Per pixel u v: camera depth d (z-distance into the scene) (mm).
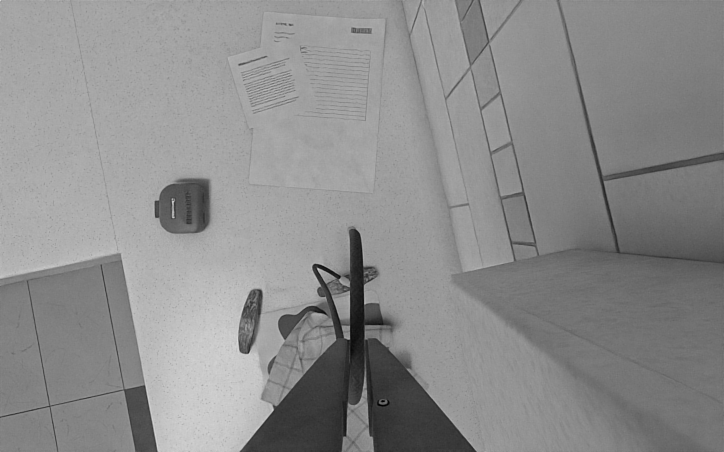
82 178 573
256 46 585
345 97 582
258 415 561
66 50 581
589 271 194
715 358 89
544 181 290
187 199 546
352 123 581
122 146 576
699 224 169
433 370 567
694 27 154
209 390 562
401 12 590
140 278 567
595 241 245
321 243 573
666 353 96
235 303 568
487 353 182
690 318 113
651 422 74
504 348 153
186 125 578
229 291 568
